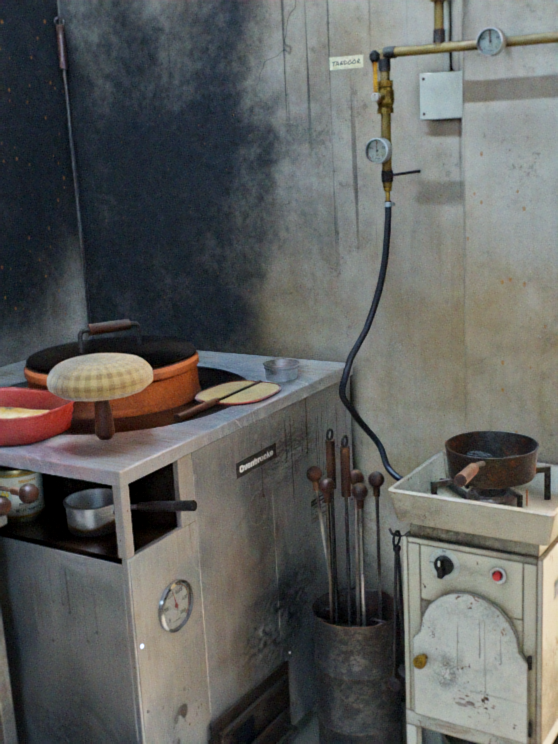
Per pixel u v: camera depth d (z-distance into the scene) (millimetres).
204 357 2666
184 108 2636
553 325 2123
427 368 2433
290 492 2322
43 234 2804
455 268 2339
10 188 2688
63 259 2878
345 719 2325
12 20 2649
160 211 2752
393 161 2361
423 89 2259
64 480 2121
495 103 2084
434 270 2367
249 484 2169
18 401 2176
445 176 2302
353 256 2471
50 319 2853
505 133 2087
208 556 2058
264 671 2285
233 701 2183
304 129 2465
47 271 2828
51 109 2793
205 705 2091
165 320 2827
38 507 2068
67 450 1921
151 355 2211
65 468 1851
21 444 1962
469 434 2182
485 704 2081
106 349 2274
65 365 1871
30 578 1990
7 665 1987
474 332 2220
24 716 2097
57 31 2769
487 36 1968
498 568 2005
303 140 2473
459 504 2007
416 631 2146
